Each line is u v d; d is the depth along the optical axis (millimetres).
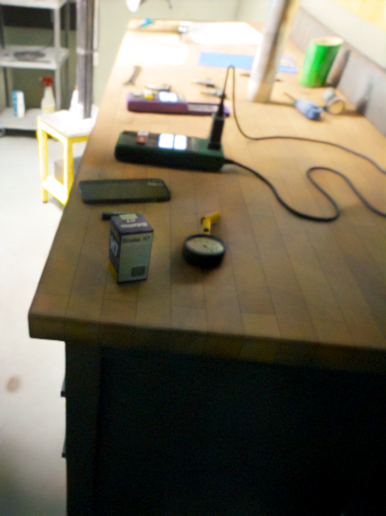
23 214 2622
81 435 747
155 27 1999
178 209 751
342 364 544
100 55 3515
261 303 577
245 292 593
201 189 809
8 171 3038
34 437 1525
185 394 728
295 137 1017
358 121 1130
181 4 3255
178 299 577
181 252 657
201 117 1104
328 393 692
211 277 614
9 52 3280
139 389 732
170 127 1040
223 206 765
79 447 771
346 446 772
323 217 739
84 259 635
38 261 2283
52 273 608
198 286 599
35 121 3412
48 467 1446
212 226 714
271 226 722
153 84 1309
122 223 561
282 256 659
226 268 631
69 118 2341
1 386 1682
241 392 711
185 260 642
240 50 1704
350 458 793
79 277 604
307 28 1673
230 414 749
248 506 934
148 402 751
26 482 1406
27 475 1423
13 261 2275
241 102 1214
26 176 2991
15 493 1379
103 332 551
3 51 3298
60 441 1518
